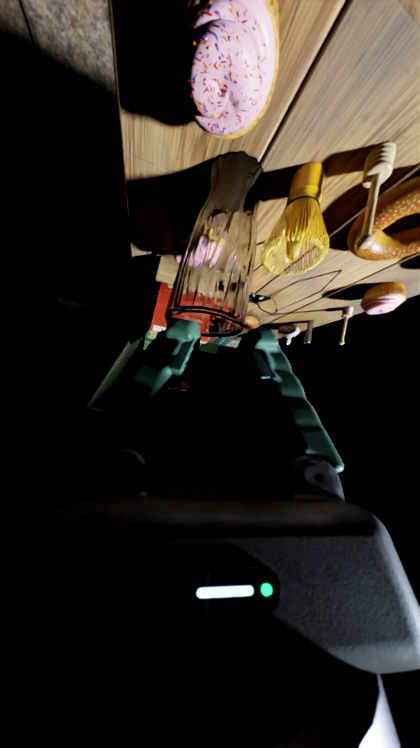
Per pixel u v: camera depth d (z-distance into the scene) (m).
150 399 0.078
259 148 0.173
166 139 0.175
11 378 4.476
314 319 0.517
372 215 0.161
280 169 0.187
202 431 6.034
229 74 0.109
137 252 0.333
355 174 0.184
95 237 1.132
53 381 3.322
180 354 0.094
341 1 0.106
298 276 0.345
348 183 0.192
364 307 0.358
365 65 0.125
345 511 0.053
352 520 0.050
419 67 0.123
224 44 0.100
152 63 0.134
